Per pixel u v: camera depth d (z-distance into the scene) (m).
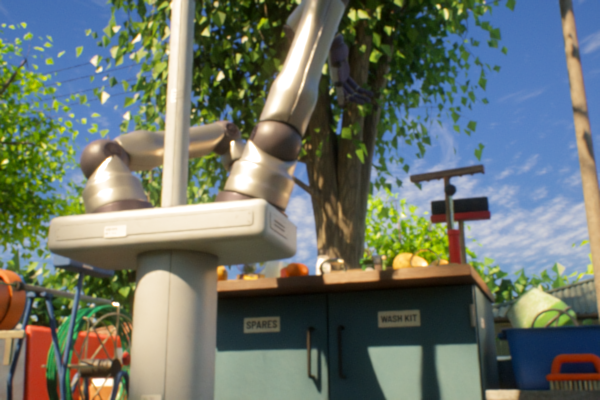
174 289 1.310
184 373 1.272
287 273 1.943
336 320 1.953
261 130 1.399
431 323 1.850
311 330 1.955
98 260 1.440
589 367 1.784
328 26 1.451
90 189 1.470
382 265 1.954
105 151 1.511
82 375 2.503
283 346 1.993
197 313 1.316
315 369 1.938
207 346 1.321
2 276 2.515
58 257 2.184
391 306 1.904
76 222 1.360
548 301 4.879
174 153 1.421
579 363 1.794
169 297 1.305
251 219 1.245
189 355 1.286
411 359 1.844
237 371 2.027
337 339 1.937
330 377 1.916
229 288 1.955
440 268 1.741
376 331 1.901
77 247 1.347
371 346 1.895
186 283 1.319
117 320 2.530
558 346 1.820
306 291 1.980
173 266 1.323
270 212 1.270
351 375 1.895
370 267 1.984
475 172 2.598
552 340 1.828
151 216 1.312
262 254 1.385
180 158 1.422
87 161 1.509
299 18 1.682
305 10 1.470
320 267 1.954
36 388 3.183
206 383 1.301
